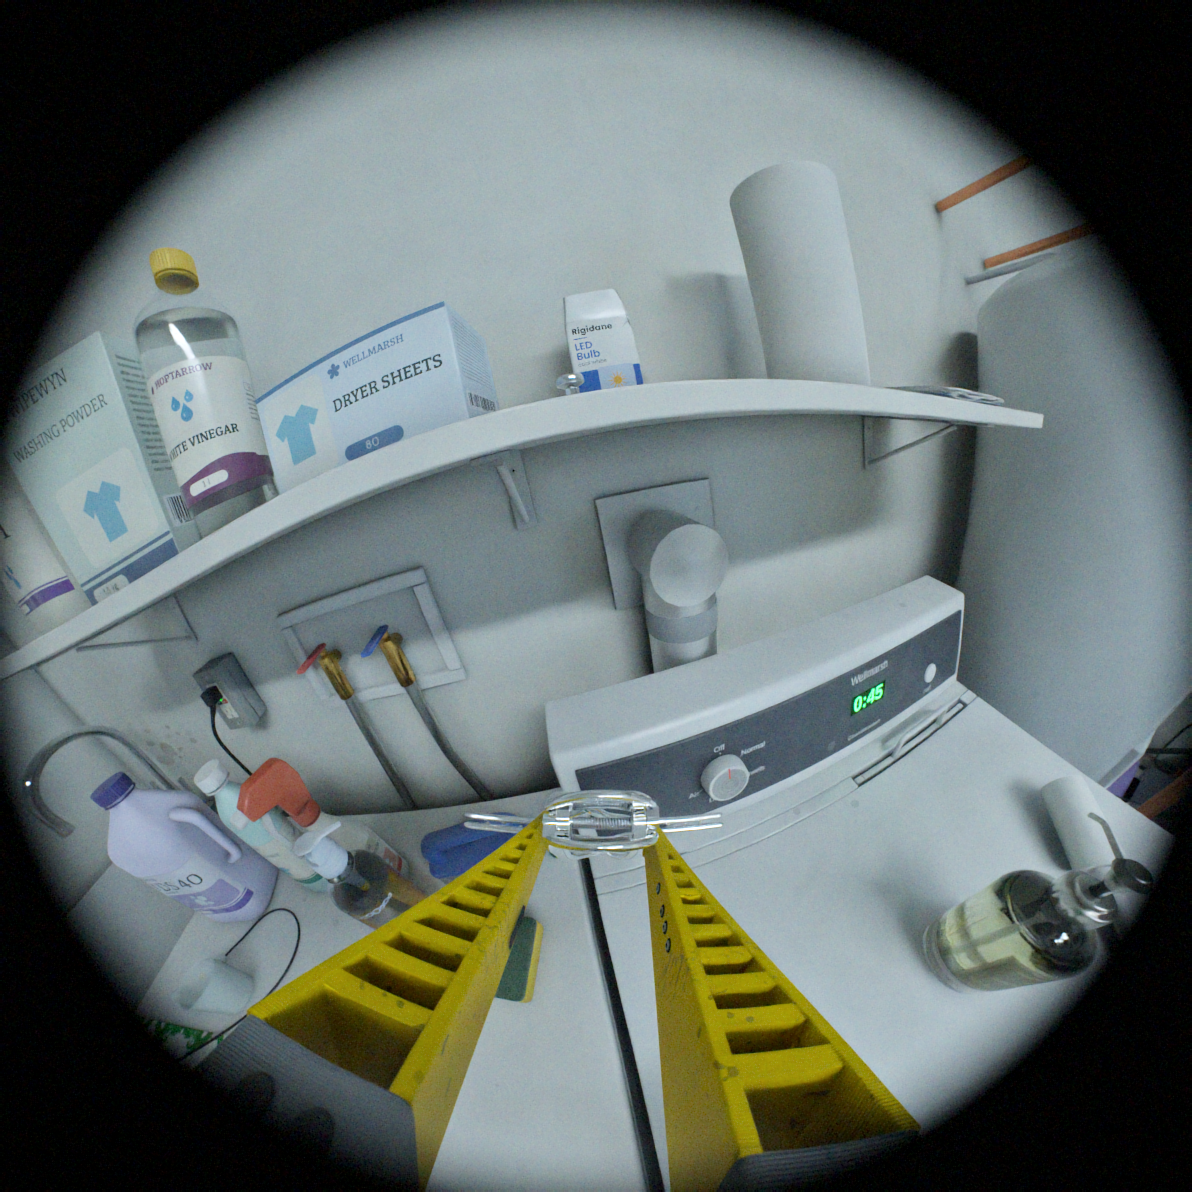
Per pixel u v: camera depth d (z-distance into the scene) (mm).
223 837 239
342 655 432
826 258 178
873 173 241
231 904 225
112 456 126
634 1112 123
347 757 511
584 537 439
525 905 71
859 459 462
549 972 238
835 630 410
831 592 558
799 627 436
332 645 422
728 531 472
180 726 410
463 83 152
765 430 420
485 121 182
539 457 389
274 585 372
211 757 454
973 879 187
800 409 163
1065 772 213
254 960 201
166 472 165
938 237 290
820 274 187
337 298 250
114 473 131
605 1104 123
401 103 150
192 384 125
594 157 225
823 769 395
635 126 207
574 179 238
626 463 410
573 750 336
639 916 287
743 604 527
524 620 469
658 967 54
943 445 480
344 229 211
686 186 254
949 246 297
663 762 346
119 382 111
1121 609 190
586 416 148
